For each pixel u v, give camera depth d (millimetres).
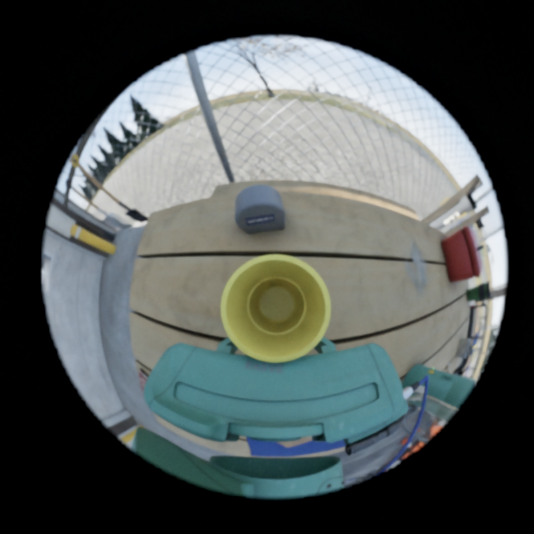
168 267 214
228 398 53
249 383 64
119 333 823
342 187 618
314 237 217
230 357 84
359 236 216
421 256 201
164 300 198
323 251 211
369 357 73
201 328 185
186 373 62
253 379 68
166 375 53
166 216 248
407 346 153
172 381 51
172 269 212
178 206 253
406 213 580
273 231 222
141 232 1168
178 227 236
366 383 52
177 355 74
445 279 177
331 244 213
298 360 83
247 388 61
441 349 121
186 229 233
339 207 233
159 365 56
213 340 182
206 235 226
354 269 201
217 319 189
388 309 180
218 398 51
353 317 182
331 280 198
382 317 177
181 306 195
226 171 726
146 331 180
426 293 177
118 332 825
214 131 413
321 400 51
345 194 604
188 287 203
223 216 235
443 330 138
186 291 201
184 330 198
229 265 210
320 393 55
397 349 156
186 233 230
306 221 225
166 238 231
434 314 161
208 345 178
